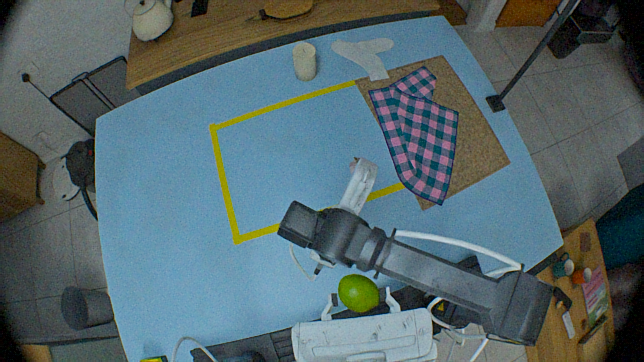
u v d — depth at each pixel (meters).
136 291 0.740
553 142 1.781
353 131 0.886
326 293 0.742
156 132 0.905
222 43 1.075
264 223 0.805
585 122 1.841
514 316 0.274
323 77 0.952
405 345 0.361
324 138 0.881
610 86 1.994
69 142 1.749
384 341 0.370
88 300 1.243
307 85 0.942
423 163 0.842
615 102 1.927
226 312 0.727
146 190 0.841
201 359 0.646
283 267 0.766
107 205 0.827
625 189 1.628
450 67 0.960
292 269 0.764
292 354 0.654
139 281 0.750
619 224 1.107
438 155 0.851
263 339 0.662
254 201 0.825
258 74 0.963
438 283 0.313
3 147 1.280
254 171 0.853
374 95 0.919
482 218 0.791
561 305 1.015
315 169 0.851
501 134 0.877
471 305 0.295
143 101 0.949
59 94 1.303
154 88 1.140
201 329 0.710
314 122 0.898
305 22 1.097
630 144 1.769
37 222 1.658
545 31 2.185
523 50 2.072
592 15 1.939
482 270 0.742
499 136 0.875
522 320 0.270
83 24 1.064
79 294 1.356
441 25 1.036
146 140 0.897
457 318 0.491
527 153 0.854
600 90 1.966
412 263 0.329
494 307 0.283
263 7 1.137
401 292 0.699
